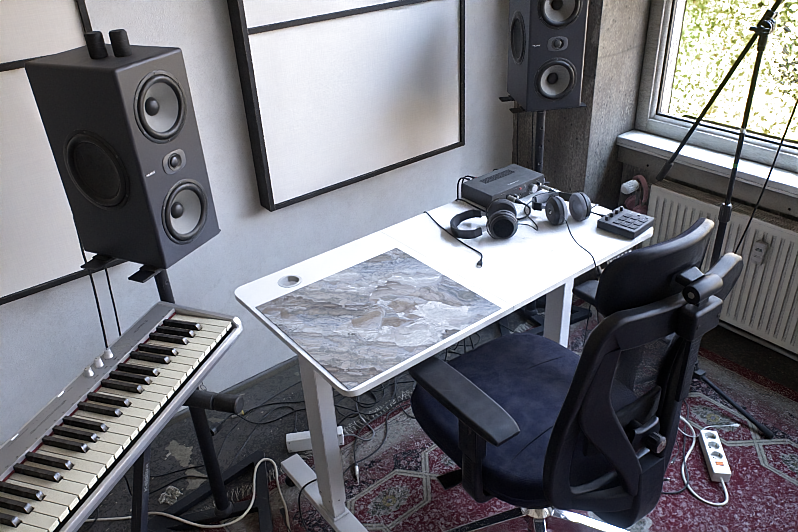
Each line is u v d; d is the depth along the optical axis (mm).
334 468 2016
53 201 2010
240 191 2468
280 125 2386
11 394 2223
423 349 1670
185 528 2221
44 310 2187
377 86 2584
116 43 1476
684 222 2894
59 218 2039
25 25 1798
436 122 2842
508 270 1978
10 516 1088
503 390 1893
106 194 1599
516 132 3275
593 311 3179
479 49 2935
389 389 2779
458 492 2300
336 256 2099
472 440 1591
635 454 1505
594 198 3142
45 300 2176
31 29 1810
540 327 3037
